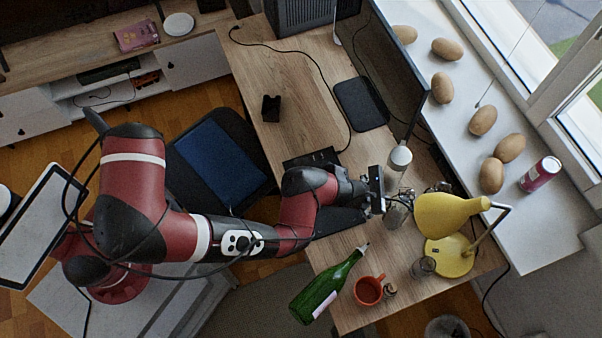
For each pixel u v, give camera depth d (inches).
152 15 82.62
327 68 64.72
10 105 78.37
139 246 25.94
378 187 41.47
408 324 76.22
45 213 35.16
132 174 26.53
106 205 25.84
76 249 38.51
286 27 65.07
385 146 58.98
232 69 64.77
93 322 49.71
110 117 95.08
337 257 52.49
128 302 50.64
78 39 80.21
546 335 61.45
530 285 61.22
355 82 63.01
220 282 73.63
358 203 42.44
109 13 78.88
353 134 59.83
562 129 49.98
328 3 64.08
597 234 45.66
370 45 51.22
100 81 84.33
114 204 25.77
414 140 59.35
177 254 28.46
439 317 72.84
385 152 58.59
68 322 49.73
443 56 58.14
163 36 80.37
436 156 56.86
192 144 70.72
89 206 86.17
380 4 63.74
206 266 74.82
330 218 54.23
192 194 67.49
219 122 72.94
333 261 52.29
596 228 45.50
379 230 53.91
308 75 64.19
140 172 26.79
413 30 58.44
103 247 25.71
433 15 62.74
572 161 49.00
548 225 49.07
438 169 57.44
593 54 41.59
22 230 33.42
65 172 35.67
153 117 95.00
